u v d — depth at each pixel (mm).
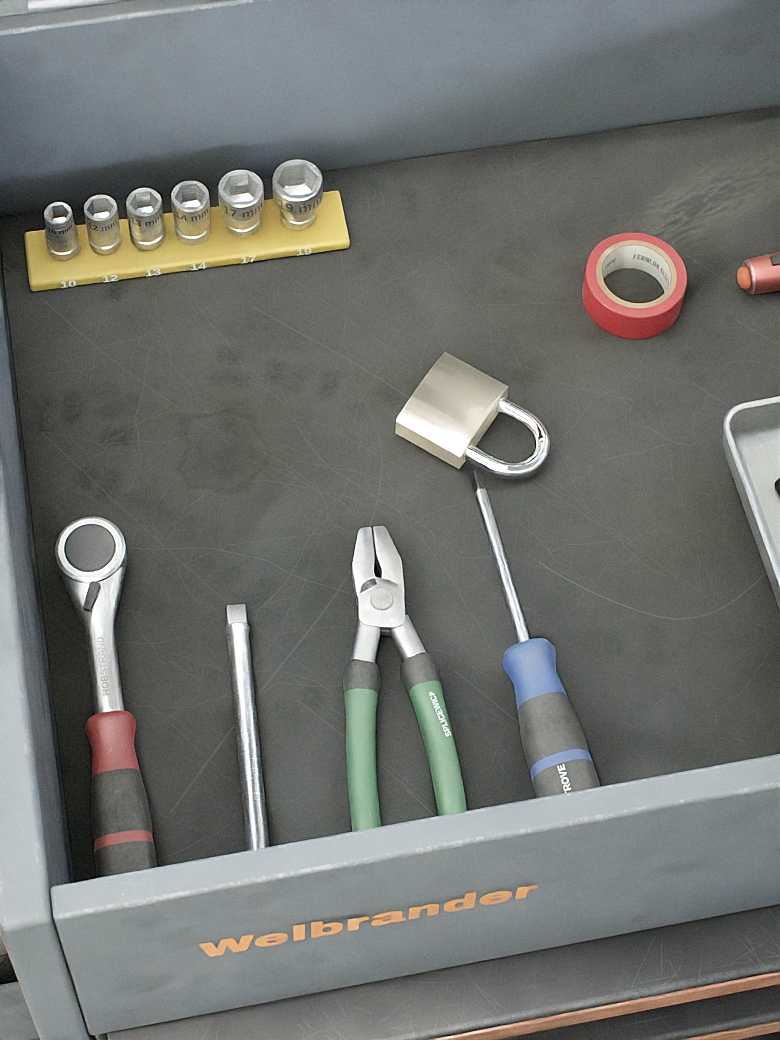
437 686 966
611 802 813
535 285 1103
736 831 851
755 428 1040
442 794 940
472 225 1122
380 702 977
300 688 979
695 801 815
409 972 918
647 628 1000
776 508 1022
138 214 1075
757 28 1117
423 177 1138
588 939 930
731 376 1077
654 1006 935
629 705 979
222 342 1079
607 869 858
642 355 1082
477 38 1079
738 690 985
